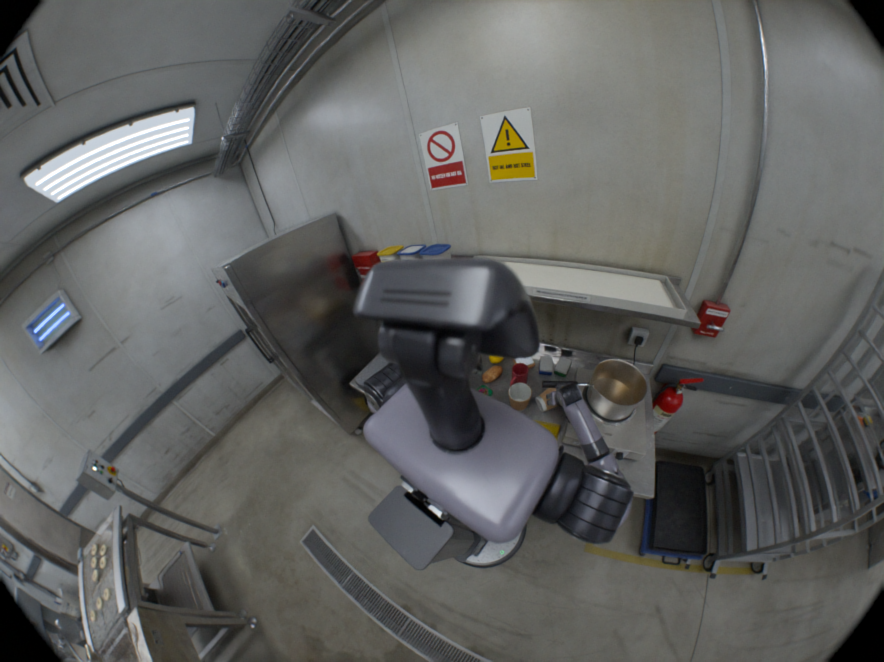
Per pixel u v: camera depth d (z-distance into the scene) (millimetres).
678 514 691
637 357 902
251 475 1543
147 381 1185
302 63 691
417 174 956
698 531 550
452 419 224
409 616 694
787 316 344
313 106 920
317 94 856
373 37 561
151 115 417
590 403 780
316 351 1425
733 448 726
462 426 244
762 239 337
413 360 177
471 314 148
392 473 1566
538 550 935
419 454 275
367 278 201
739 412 635
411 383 196
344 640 530
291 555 982
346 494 1431
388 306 177
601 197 644
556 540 956
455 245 1105
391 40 555
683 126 347
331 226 1357
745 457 601
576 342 1061
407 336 177
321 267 1362
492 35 440
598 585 646
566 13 295
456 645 530
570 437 718
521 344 222
